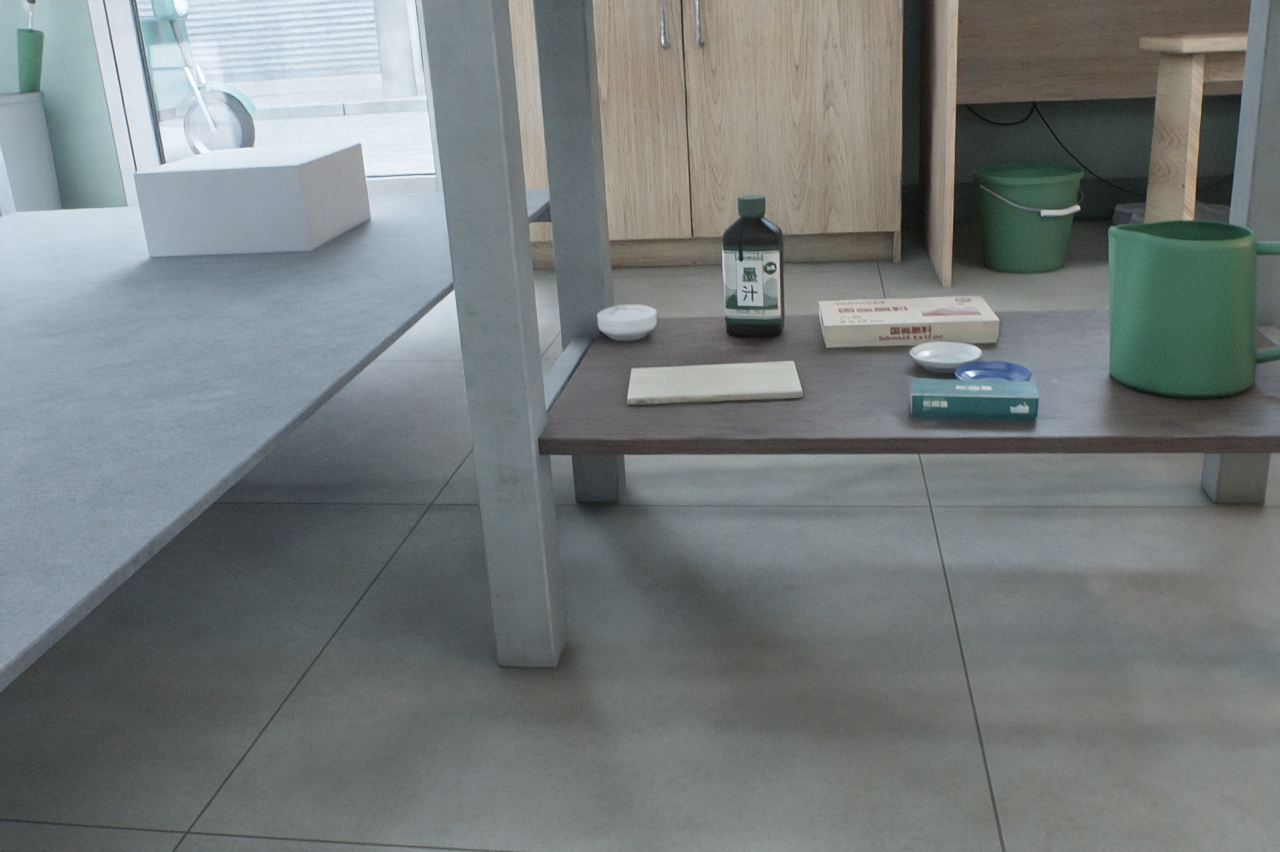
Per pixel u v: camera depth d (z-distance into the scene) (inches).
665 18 93.75
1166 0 99.95
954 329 46.18
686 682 40.11
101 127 122.34
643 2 93.56
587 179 49.68
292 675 42.00
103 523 32.86
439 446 63.38
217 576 49.94
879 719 37.38
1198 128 85.53
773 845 32.12
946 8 83.97
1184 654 39.76
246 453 37.58
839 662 40.71
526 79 97.00
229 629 45.47
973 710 37.51
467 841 33.01
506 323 37.15
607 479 54.40
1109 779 33.82
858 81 93.31
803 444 37.78
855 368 44.17
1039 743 35.65
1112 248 40.42
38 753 38.18
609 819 33.57
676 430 39.00
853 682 39.48
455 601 46.61
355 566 50.11
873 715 37.61
